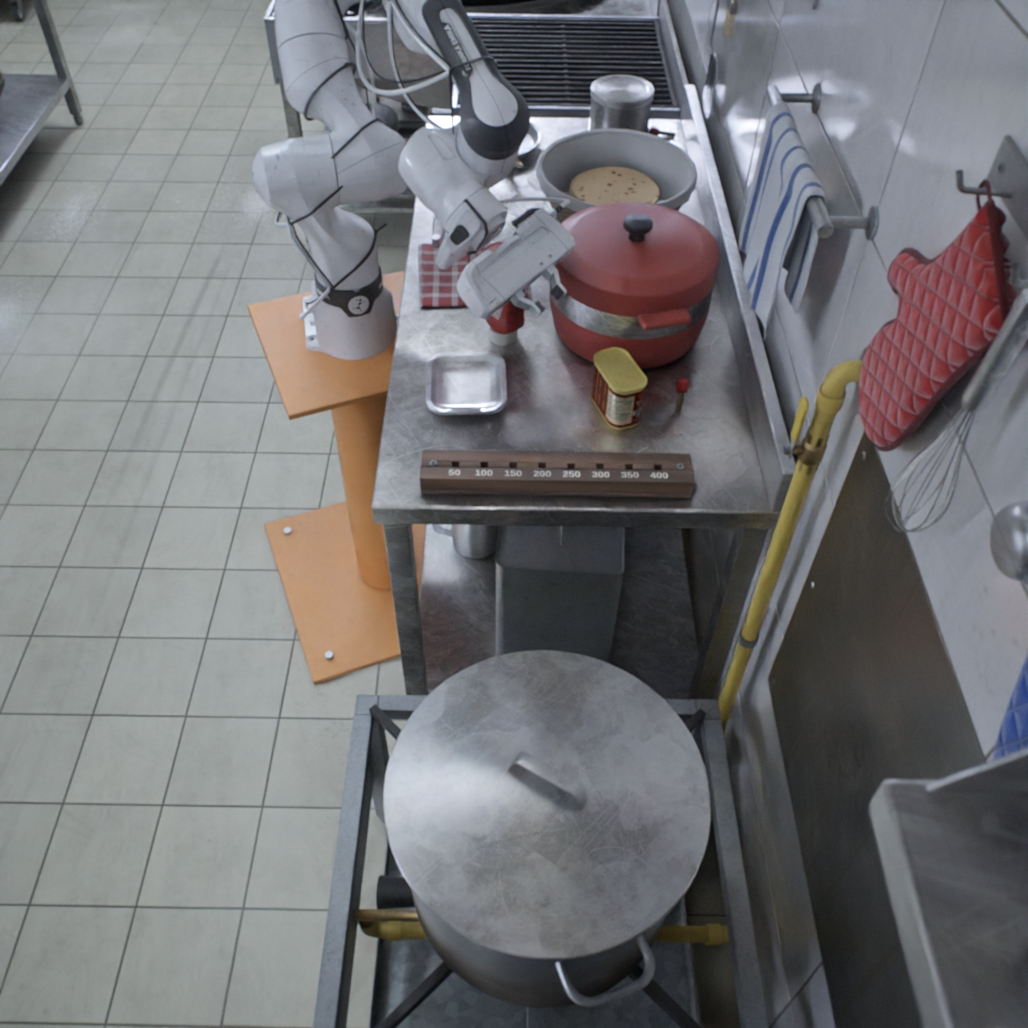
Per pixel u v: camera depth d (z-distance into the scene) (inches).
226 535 94.09
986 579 33.27
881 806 18.19
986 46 33.70
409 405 60.15
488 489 54.70
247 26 175.57
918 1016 37.88
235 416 105.52
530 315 66.44
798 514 51.21
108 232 129.67
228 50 168.64
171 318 117.13
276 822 74.65
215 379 109.62
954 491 35.77
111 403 106.76
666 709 49.29
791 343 56.92
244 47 169.48
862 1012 43.79
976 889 16.76
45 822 74.44
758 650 63.44
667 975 61.91
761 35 64.66
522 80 91.67
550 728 48.30
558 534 68.97
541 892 43.01
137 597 88.97
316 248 63.26
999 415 32.56
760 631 63.01
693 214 75.35
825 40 51.28
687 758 47.46
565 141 75.60
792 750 55.20
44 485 98.34
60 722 80.25
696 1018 59.67
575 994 42.41
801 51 55.57
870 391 39.60
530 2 107.20
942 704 36.26
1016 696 27.76
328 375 67.71
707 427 59.07
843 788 46.77
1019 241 31.39
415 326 65.50
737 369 62.79
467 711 49.10
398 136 60.25
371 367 68.34
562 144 75.53
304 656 84.85
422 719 48.77
